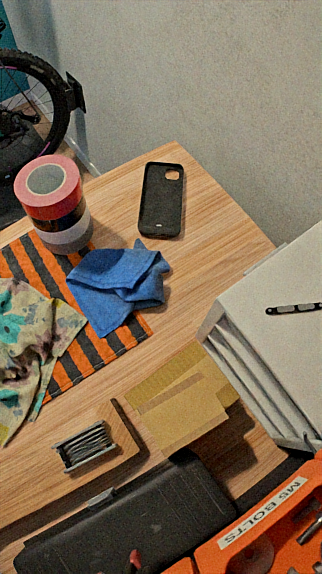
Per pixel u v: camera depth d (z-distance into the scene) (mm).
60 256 564
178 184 615
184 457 373
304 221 624
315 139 484
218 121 676
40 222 472
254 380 431
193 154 847
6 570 385
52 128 1414
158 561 324
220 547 160
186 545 331
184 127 805
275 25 408
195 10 514
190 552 349
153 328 523
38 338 477
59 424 468
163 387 415
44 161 461
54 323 517
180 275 556
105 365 501
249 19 438
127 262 537
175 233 565
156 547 330
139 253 543
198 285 549
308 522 179
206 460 450
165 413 359
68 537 333
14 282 536
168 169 631
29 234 580
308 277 362
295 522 175
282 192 635
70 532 335
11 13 1447
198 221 594
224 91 600
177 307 535
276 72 465
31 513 417
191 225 591
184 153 656
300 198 598
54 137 1454
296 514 181
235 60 521
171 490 356
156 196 604
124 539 334
